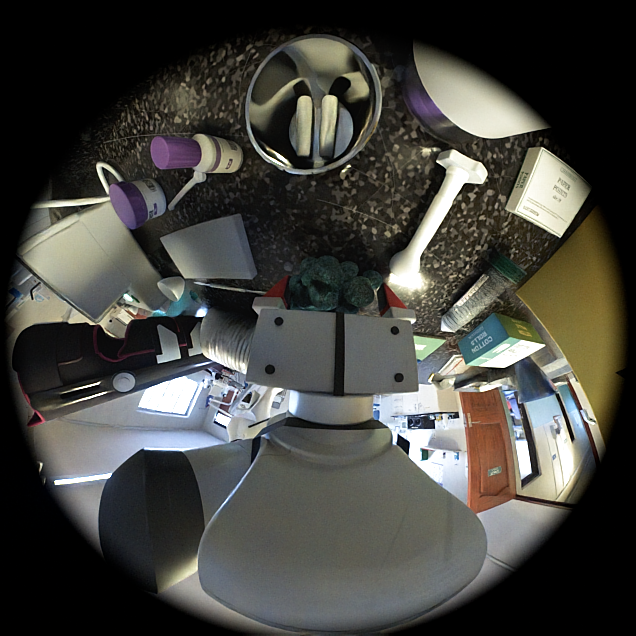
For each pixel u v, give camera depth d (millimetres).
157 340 136
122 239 79
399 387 71
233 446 96
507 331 87
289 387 72
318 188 74
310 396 67
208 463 63
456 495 774
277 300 104
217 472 60
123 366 88
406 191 61
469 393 1039
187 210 86
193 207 85
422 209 67
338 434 55
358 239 102
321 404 63
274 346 81
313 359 78
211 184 69
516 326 87
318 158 54
